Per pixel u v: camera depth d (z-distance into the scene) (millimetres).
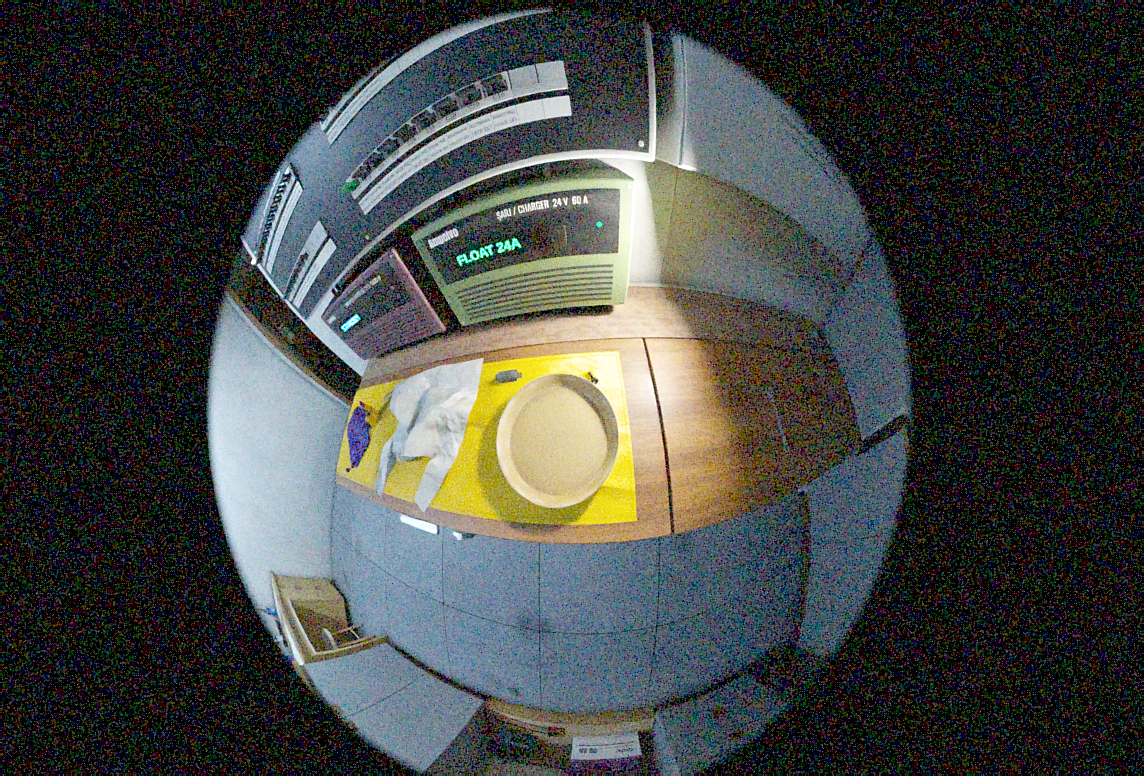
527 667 579
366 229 190
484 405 457
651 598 675
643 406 404
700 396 392
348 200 120
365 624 599
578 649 613
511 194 243
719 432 354
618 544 811
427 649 598
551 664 583
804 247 219
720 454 336
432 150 126
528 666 582
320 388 1019
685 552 732
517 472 380
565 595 745
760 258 356
